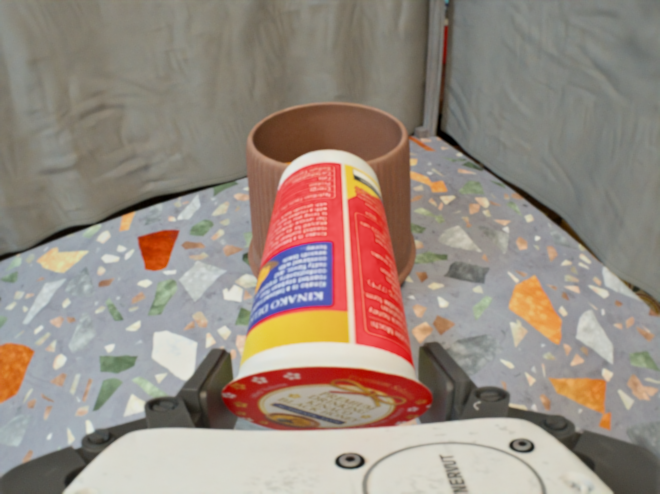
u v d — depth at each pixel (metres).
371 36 0.615
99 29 0.441
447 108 0.734
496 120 0.603
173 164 0.612
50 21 0.397
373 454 0.068
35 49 0.405
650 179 0.369
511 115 0.567
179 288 0.480
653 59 0.327
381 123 0.431
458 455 0.065
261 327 0.127
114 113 0.526
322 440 0.075
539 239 0.517
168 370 0.392
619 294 0.429
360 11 0.580
